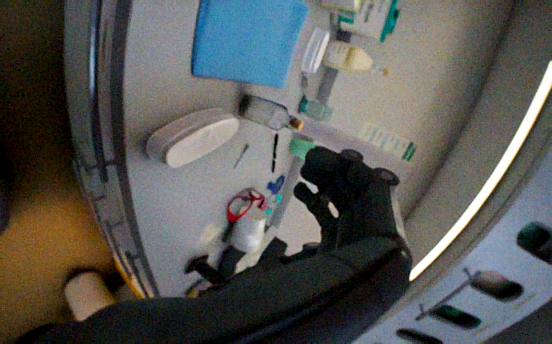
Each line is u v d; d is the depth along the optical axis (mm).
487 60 314
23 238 402
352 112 560
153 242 200
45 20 271
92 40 102
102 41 158
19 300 378
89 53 106
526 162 175
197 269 310
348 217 118
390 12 297
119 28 88
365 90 519
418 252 403
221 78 189
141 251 198
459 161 380
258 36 201
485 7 264
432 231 387
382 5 298
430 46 385
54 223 532
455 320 351
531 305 176
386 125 522
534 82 172
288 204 778
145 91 121
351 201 118
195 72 153
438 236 353
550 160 137
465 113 393
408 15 381
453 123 420
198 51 142
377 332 388
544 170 145
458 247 272
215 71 174
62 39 346
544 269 159
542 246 180
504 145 234
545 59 146
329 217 142
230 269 439
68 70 321
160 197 186
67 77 344
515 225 185
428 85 425
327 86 552
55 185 508
